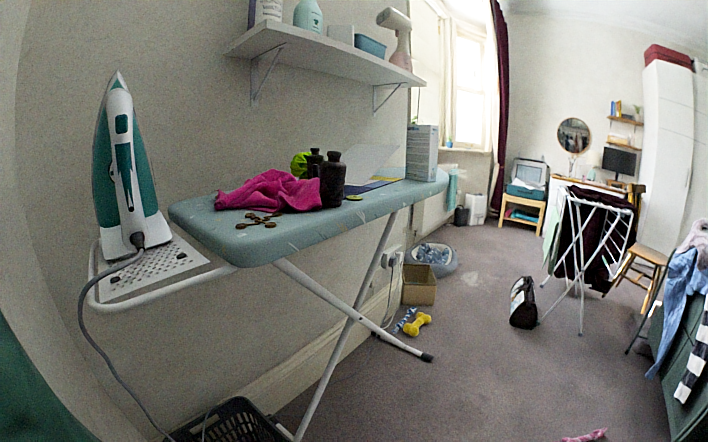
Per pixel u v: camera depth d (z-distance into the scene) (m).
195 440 0.558
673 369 0.451
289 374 0.895
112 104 0.197
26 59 0.141
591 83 2.096
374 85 0.937
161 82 0.402
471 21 2.387
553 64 2.339
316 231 0.347
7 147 0.154
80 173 0.318
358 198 0.453
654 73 1.223
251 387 0.773
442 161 2.763
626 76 1.719
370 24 0.839
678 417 0.289
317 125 0.781
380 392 0.987
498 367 1.055
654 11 0.834
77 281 0.341
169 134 0.453
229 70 0.514
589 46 1.909
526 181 2.974
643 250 1.177
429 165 0.654
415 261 1.906
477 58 2.823
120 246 0.265
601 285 1.315
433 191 0.643
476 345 1.217
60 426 0.066
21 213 0.214
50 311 0.262
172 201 0.497
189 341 0.582
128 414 0.431
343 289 1.089
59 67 0.213
